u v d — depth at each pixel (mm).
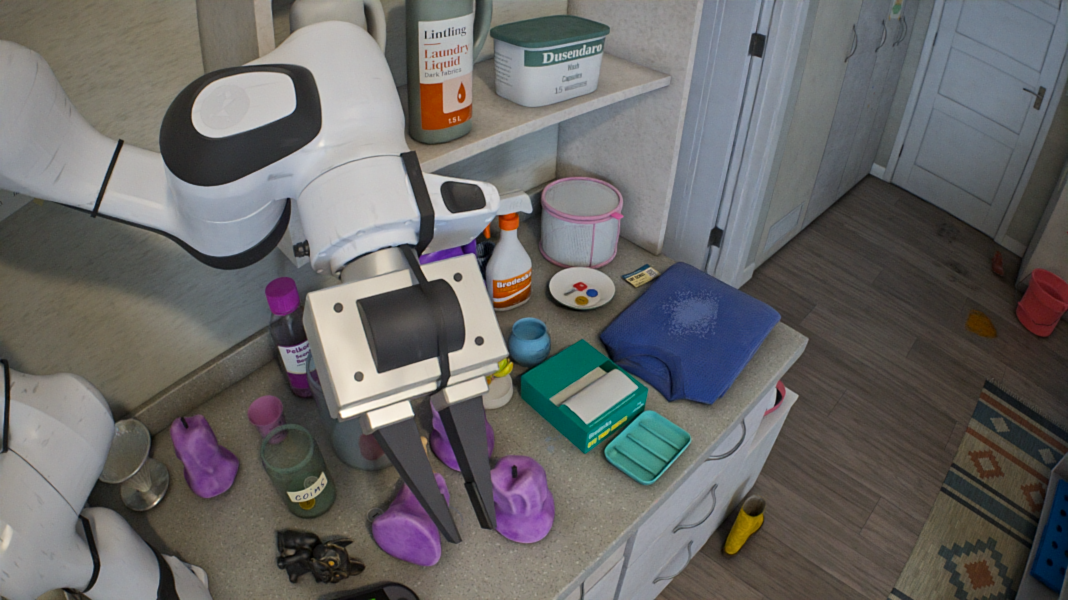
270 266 897
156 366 782
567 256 1205
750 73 2101
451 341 357
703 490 1203
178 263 747
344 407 329
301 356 855
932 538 1823
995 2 2697
